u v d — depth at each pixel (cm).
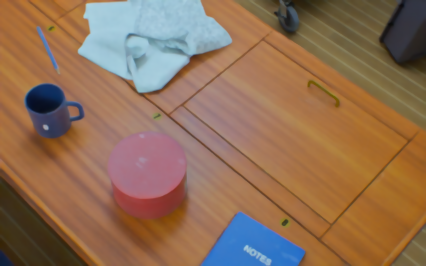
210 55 139.4
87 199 117.6
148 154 113.3
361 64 236.3
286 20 240.7
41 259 187.3
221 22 145.5
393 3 256.0
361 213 117.7
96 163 122.3
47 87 122.6
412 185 121.6
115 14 144.7
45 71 135.3
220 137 126.7
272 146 125.8
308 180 121.4
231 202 118.1
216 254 110.7
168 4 140.9
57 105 127.6
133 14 144.4
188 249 112.4
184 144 125.4
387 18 250.9
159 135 115.7
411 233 110.6
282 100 132.7
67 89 132.6
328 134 127.9
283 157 124.3
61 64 136.6
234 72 136.8
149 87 131.1
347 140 127.2
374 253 113.1
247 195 119.1
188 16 139.2
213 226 115.2
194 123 128.5
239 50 140.6
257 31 144.2
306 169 122.9
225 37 140.6
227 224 114.8
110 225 114.7
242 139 126.5
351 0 256.3
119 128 127.2
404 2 216.9
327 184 121.1
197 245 112.9
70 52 138.6
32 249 189.1
